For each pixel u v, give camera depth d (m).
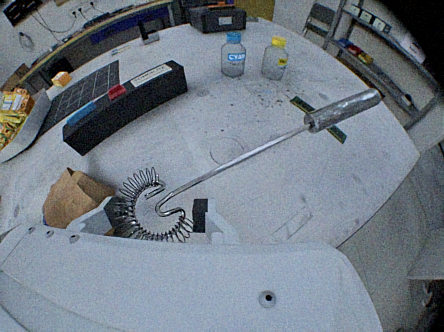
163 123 0.267
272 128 0.238
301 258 0.052
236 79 0.289
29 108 0.278
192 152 0.240
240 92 0.273
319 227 0.180
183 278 0.051
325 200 0.190
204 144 0.242
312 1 0.773
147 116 0.280
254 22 0.441
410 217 0.680
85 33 0.842
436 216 0.549
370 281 0.648
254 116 0.249
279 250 0.057
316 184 0.199
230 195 0.211
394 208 0.753
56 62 1.125
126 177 0.241
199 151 0.239
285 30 0.401
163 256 0.058
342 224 0.175
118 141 0.269
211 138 0.244
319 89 0.262
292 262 0.051
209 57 0.334
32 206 0.258
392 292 0.552
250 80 0.284
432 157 0.732
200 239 0.198
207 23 0.363
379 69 0.655
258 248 0.060
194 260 0.057
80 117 0.224
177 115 0.269
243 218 0.200
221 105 0.266
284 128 0.235
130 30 1.327
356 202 0.180
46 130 0.338
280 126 0.237
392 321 0.457
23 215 0.256
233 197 0.210
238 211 0.203
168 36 0.433
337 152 0.210
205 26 0.371
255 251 0.058
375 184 0.181
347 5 0.475
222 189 0.215
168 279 0.050
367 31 0.514
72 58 1.301
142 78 0.238
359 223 0.169
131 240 0.066
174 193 0.115
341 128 0.223
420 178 0.736
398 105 0.664
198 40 0.386
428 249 0.458
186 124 0.260
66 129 0.228
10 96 0.225
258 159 0.223
